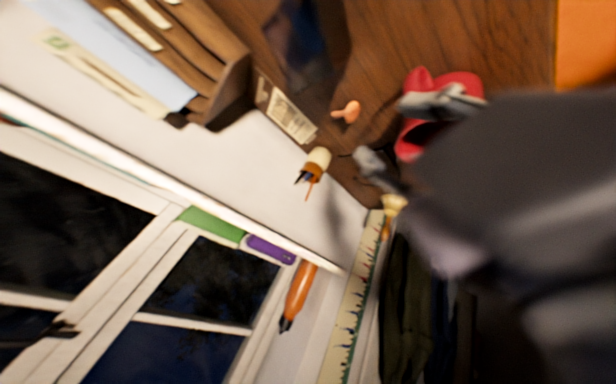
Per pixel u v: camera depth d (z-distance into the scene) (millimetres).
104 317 330
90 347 325
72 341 305
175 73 232
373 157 109
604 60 200
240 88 316
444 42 151
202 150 322
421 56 167
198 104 264
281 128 411
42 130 211
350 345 512
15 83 204
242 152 371
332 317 481
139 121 270
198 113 282
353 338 524
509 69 146
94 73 214
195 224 318
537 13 117
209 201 295
